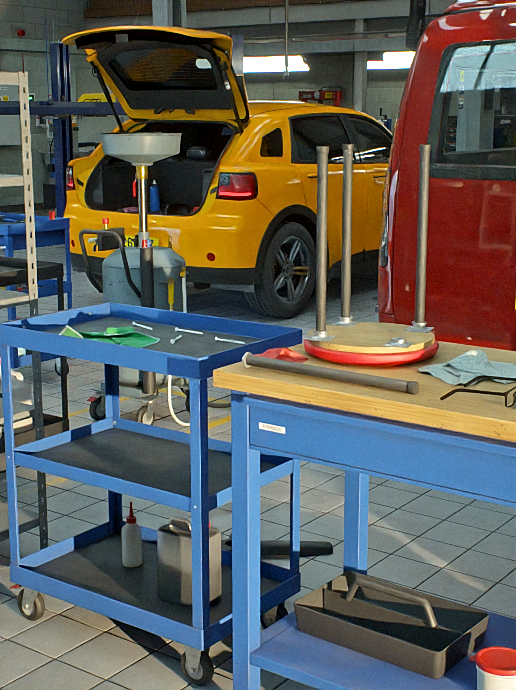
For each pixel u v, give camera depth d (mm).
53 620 3285
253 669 2694
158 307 5148
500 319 4230
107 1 16651
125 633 3203
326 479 4527
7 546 3840
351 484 3027
